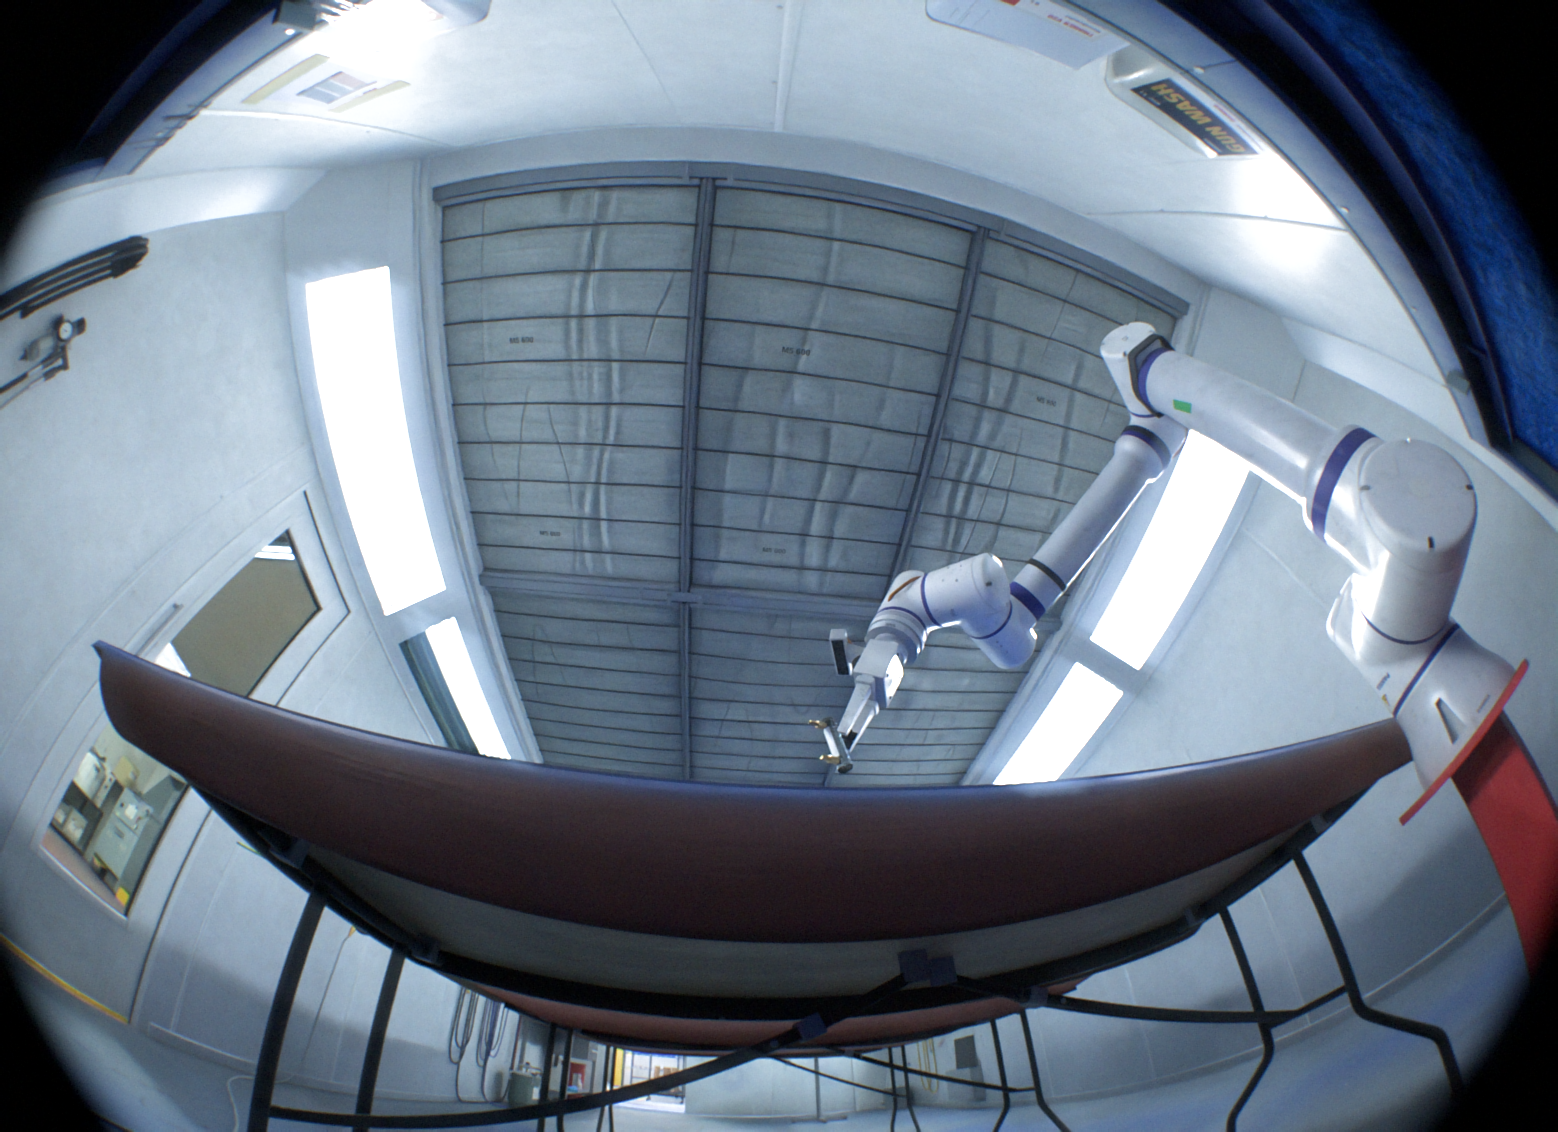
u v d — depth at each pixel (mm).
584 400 1767
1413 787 608
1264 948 1047
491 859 241
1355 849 793
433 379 1583
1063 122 629
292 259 892
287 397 1117
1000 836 288
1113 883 269
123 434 457
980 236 1368
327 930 1268
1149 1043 1409
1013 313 1565
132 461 513
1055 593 797
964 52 481
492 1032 2470
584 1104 325
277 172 591
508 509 2035
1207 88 124
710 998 713
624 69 677
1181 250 1104
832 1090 3939
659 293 1528
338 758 258
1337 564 1077
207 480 829
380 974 1538
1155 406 649
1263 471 435
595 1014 961
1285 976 877
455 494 1914
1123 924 655
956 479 2011
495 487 1963
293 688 1312
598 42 530
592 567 2223
